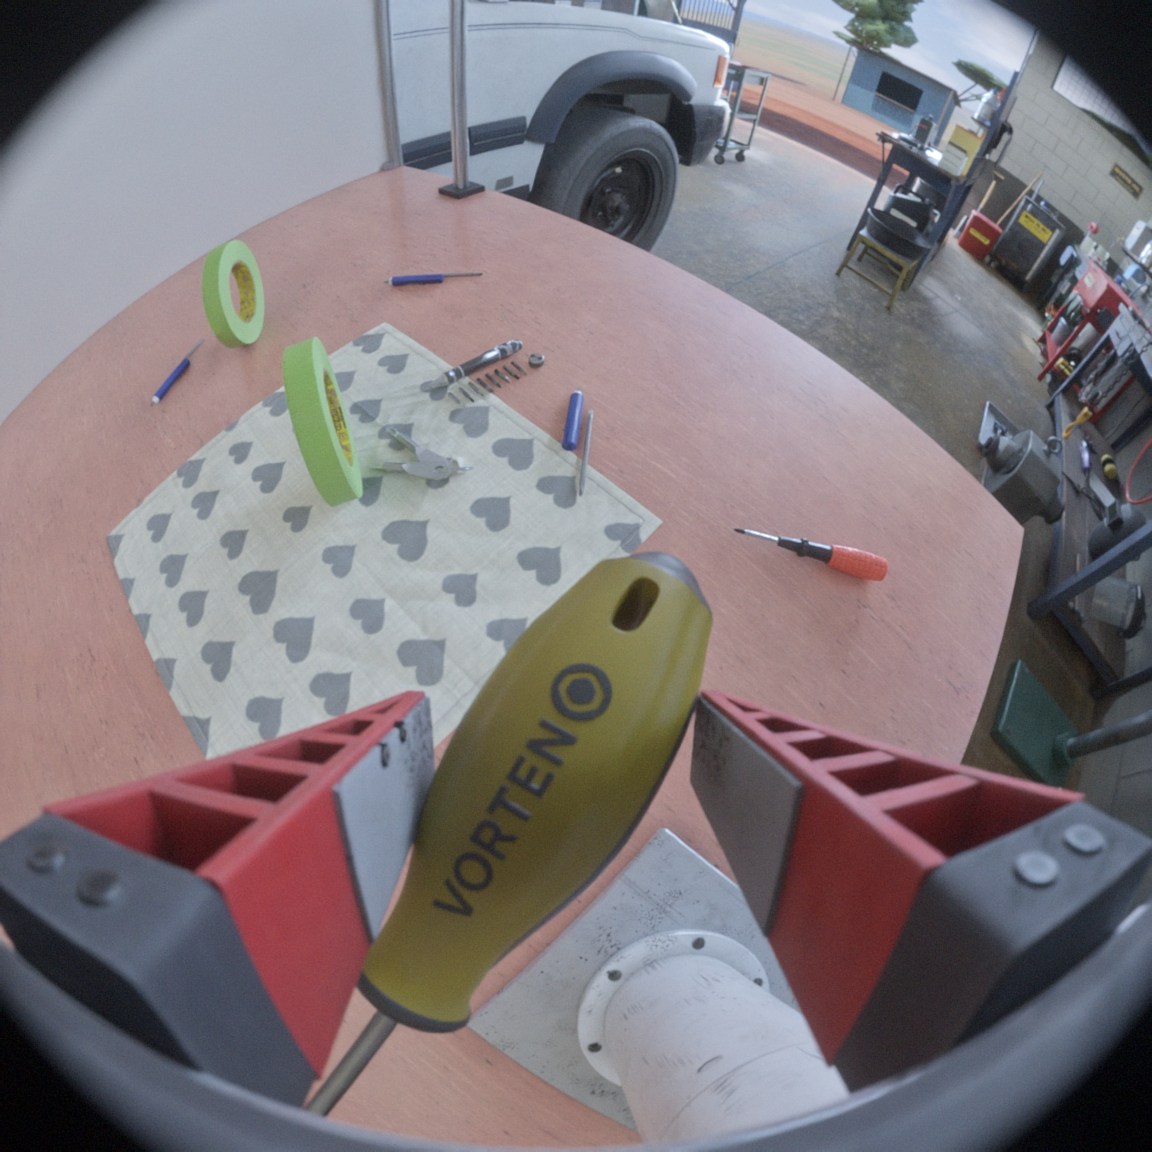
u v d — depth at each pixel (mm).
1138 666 990
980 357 2036
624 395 464
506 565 373
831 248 2313
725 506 416
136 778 267
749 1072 102
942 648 374
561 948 248
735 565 391
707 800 85
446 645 343
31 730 258
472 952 65
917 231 1859
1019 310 2667
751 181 2732
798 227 2391
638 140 1208
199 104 362
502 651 344
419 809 81
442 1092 200
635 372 480
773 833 56
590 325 511
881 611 385
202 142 425
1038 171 2137
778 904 53
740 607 375
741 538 403
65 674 289
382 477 399
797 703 344
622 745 74
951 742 335
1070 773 1041
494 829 68
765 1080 94
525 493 403
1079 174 1767
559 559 379
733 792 72
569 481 411
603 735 74
